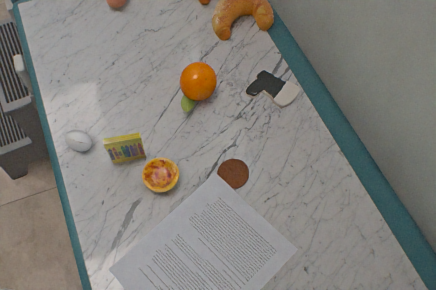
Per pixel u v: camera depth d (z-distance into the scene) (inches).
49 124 29.36
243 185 26.70
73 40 32.80
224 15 31.44
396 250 24.47
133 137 24.23
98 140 28.62
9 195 57.25
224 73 30.77
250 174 27.03
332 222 25.38
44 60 32.00
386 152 29.49
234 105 29.47
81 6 34.44
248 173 26.76
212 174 26.79
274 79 29.89
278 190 26.45
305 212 25.73
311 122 28.60
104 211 26.27
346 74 30.99
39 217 55.65
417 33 23.06
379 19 25.60
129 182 27.11
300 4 33.94
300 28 35.24
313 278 23.94
